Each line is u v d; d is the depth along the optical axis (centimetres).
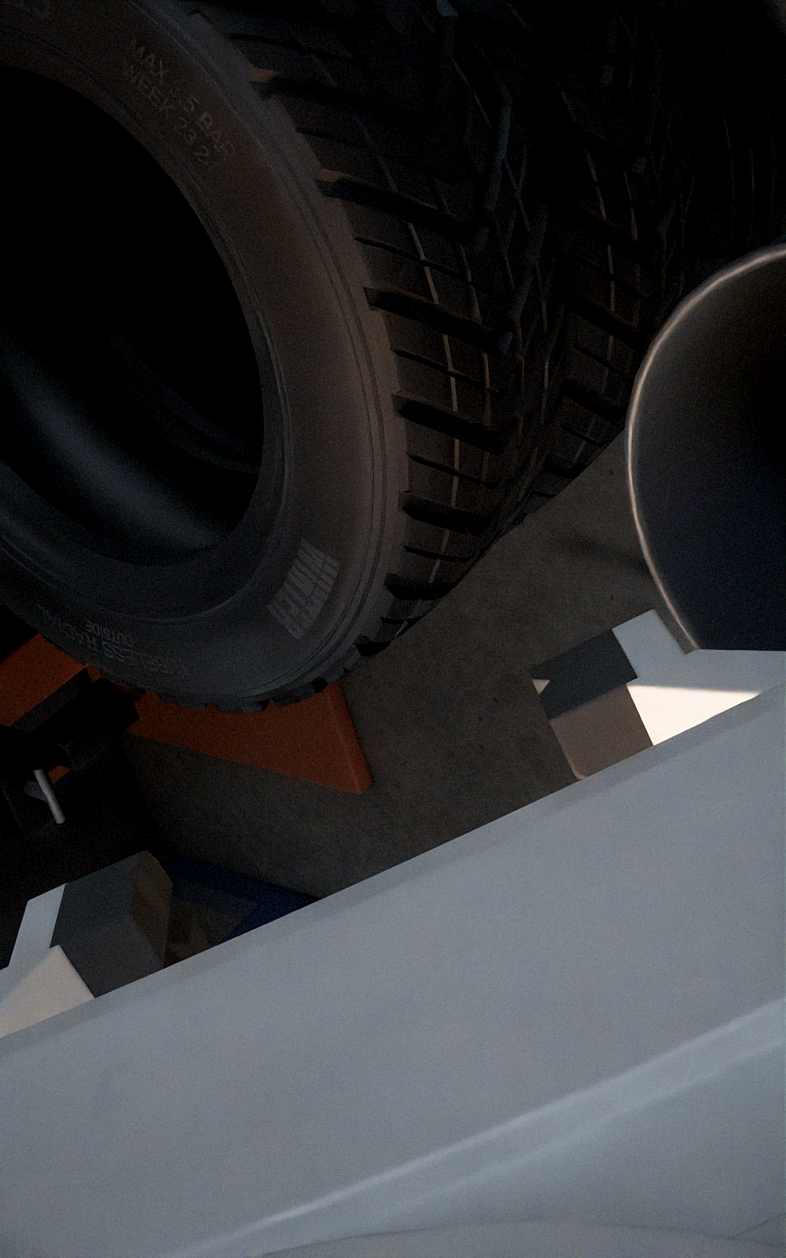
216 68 82.4
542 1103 8.6
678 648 15.1
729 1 116.1
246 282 90.0
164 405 135.2
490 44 95.4
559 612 177.8
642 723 15.2
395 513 94.1
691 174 110.6
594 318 106.0
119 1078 10.8
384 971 10.6
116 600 117.4
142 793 260.6
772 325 99.9
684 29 111.2
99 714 199.7
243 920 242.5
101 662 122.5
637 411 88.7
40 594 122.7
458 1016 9.7
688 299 82.3
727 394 97.8
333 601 100.5
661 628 15.7
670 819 10.6
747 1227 7.3
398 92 86.6
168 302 151.1
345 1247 6.2
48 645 220.1
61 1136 10.4
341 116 83.8
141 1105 10.4
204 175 86.9
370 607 100.1
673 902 9.7
